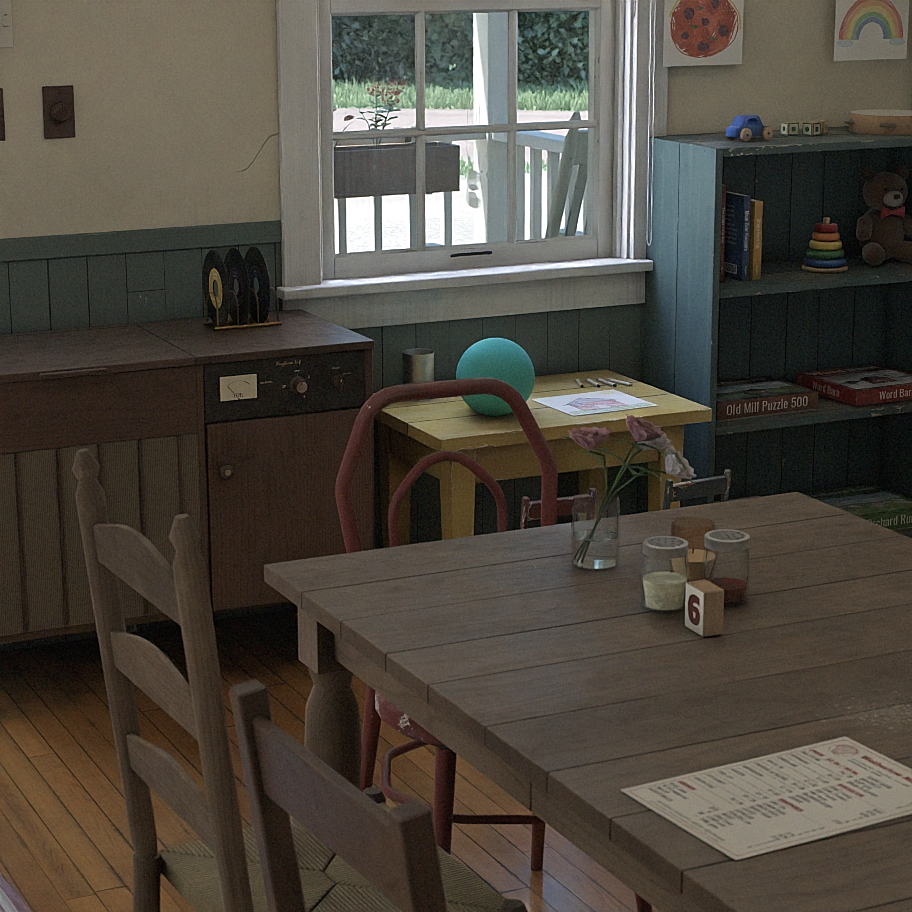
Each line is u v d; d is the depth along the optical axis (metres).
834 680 2.582
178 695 2.502
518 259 5.388
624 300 5.468
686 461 3.000
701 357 5.278
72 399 4.439
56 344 4.667
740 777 2.287
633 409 5.039
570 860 3.862
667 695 2.533
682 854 2.103
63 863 3.851
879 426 5.915
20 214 4.763
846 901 2.002
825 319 5.757
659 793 2.245
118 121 4.814
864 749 2.362
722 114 5.495
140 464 4.534
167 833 3.978
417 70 5.170
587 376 5.399
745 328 5.651
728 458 5.718
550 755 2.353
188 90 4.868
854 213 5.723
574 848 3.912
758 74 5.516
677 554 2.808
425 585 2.952
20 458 4.421
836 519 3.270
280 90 4.945
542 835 3.788
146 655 2.584
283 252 5.038
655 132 5.398
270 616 5.211
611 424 4.939
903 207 5.570
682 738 2.401
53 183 4.780
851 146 5.285
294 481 4.697
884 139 5.331
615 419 4.943
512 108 5.294
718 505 3.348
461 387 3.556
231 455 4.619
